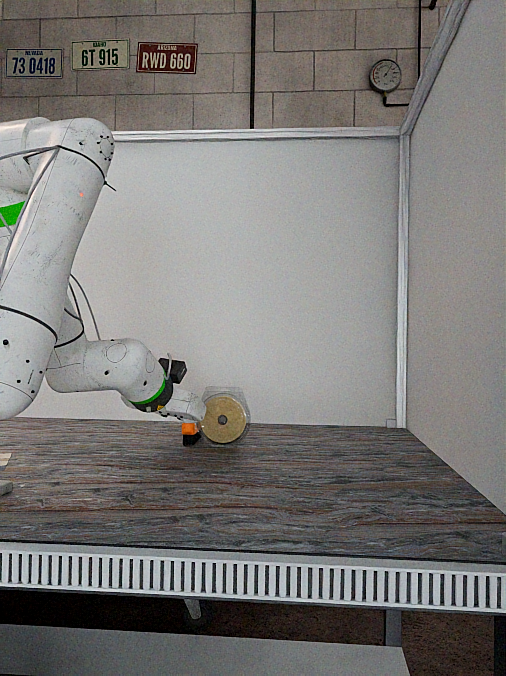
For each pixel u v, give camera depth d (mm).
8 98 3231
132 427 1889
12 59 3229
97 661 1812
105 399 2085
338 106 3087
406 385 1965
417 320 1773
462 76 1267
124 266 2084
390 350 1999
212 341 2053
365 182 2013
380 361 2002
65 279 941
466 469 1188
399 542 804
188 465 1301
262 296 2040
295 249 2031
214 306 2054
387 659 1848
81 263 2098
